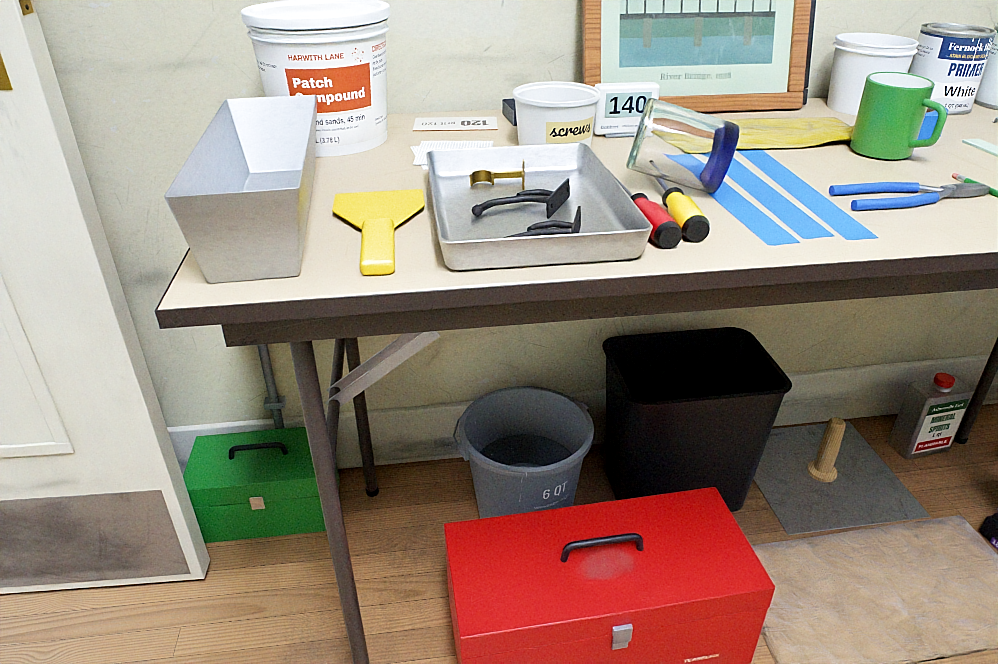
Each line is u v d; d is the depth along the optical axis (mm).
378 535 1354
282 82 902
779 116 1118
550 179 865
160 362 1334
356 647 981
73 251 914
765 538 1343
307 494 1304
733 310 1457
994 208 795
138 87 1081
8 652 1139
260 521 1323
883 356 1581
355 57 897
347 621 953
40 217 886
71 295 945
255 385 1390
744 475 1338
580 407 1335
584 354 1462
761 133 1031
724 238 725
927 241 719
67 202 880
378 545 1333
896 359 1591
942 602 1208
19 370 996
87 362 1001
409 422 1470
